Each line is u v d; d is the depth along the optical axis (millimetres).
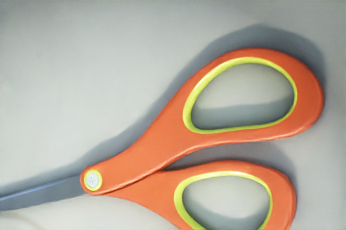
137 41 236
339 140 202
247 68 215
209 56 222
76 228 261
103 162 241
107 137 248
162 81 233
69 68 254
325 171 205
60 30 254
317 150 206
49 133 263
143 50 235
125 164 236
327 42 201
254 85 215
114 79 243
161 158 228
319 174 206
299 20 204
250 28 213
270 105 212
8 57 270
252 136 210
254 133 209
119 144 245
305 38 204
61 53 255
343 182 203
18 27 265
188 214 229
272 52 204
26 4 262
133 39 237
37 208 270
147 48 234
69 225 262
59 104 258
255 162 217
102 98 247
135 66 238
